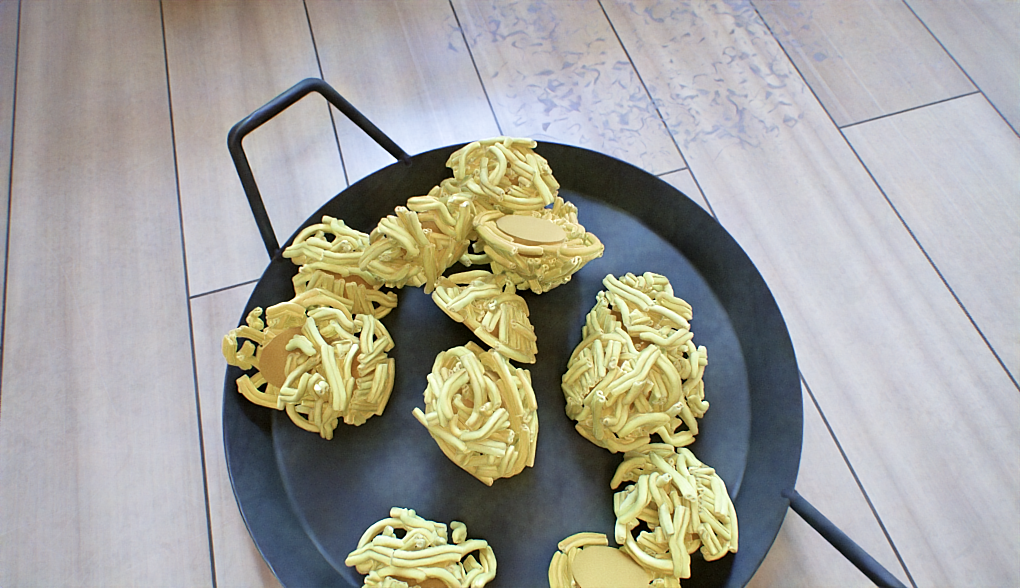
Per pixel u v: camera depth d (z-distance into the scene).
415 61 0.588
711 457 0.421
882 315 0.464
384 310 0.469
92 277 0.496
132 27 0.618
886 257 0.485
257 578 0.398
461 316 0.388
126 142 0.555
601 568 0.356
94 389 0.456
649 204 0.493
